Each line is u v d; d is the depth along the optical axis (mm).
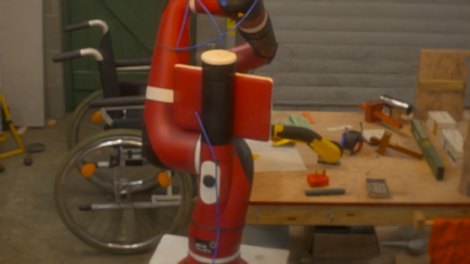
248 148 1989
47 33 4782
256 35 2160
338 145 2562
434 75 2905
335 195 2381
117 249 3482
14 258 3434
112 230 3687
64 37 4883
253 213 2370
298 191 2403
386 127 2888
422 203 2347
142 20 4935
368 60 4759
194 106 1928
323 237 2930
